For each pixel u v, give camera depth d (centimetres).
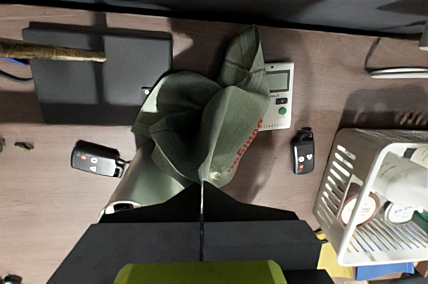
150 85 24.1
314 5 18.6
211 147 15.0
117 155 28.1
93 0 22.1
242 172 31.9
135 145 28.4
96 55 20.2
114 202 16.5
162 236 6.3
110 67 22.9
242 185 32.8
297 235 6.4
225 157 23.6
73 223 32.0
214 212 7.9
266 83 24.7
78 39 21.5
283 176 33.1
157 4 22.1
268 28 24.8
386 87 29.4
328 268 42.1
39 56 12.8
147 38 22.3
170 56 23.3
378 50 27.2
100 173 27.6
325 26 27.8
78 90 23.4
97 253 5.6
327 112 29.8
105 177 29.7
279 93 26.3
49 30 21.0
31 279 35.3
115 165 27.6
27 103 24.8
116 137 27.7
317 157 32.5
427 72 19.9
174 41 24.2
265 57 26.0
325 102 29.2
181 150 16.8
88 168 27.1
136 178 19.9
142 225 6.7
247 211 8.0
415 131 30.9
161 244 6.0
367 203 32.4
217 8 22.2
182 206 8.5
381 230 34.9
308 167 31.1
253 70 23.8
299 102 28.7
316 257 6.3
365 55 27.3
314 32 25.5
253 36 22.7
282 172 32.8
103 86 23.5
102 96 23.9
